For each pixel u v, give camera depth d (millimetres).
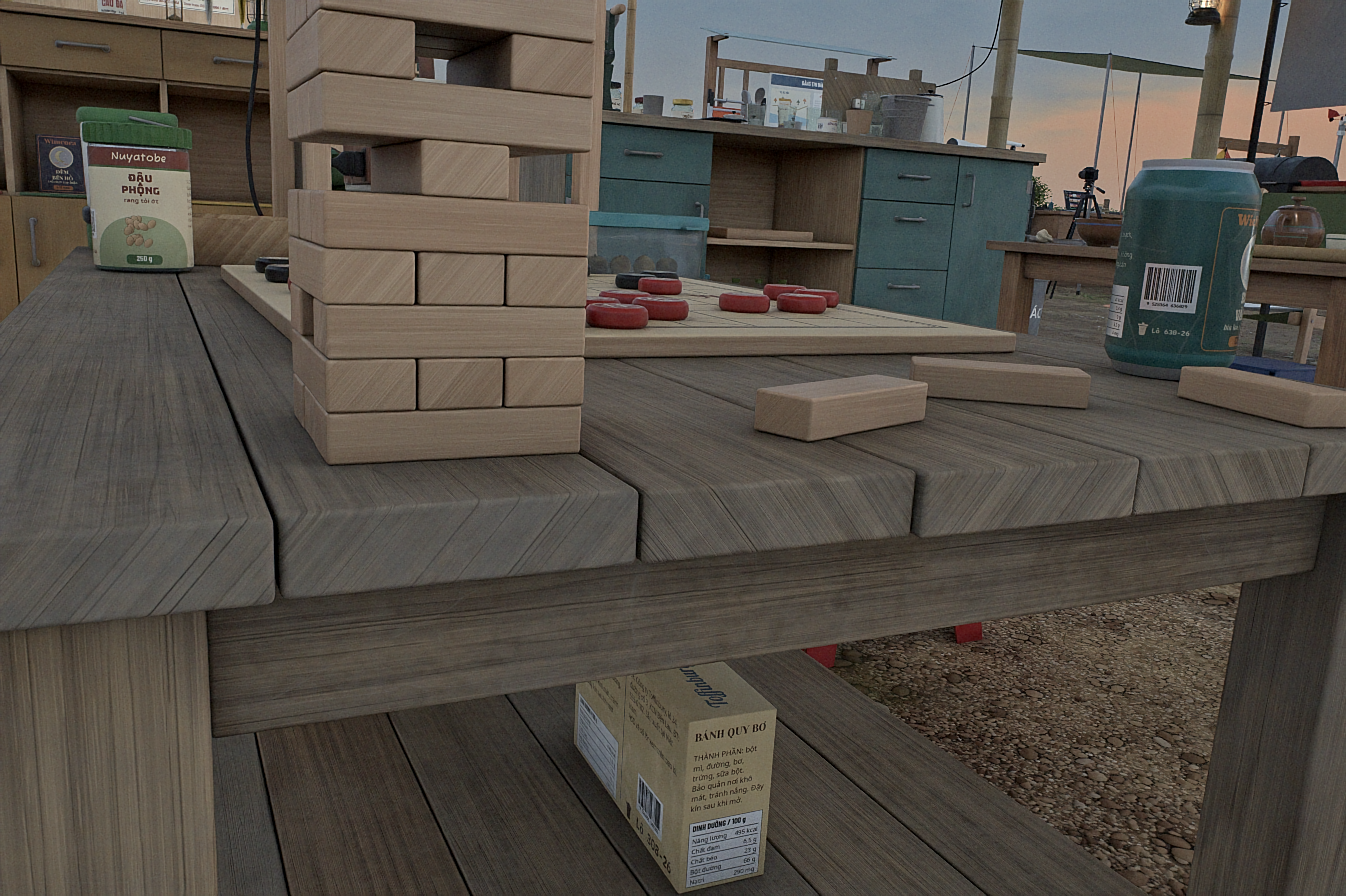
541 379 332
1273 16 3634
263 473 301
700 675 730
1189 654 1452
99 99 3382
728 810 689
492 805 777
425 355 314
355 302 302
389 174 342
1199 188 571
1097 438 418
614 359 572
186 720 300
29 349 490
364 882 682
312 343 333
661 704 700
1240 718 592
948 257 4206
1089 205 9855
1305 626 556
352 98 291
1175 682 1357
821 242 4103
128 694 291
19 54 2912
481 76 335
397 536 275
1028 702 1276
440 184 305
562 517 295
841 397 388
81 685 286
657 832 715
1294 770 565
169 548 250
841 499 335
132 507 260
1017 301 2659
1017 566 455
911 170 4040
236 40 3132
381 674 341
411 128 299
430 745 858
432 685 349
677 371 534
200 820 308
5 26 2885
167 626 292
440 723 895
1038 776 1104
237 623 318
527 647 361
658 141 3572
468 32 310
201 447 324
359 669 337
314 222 310
